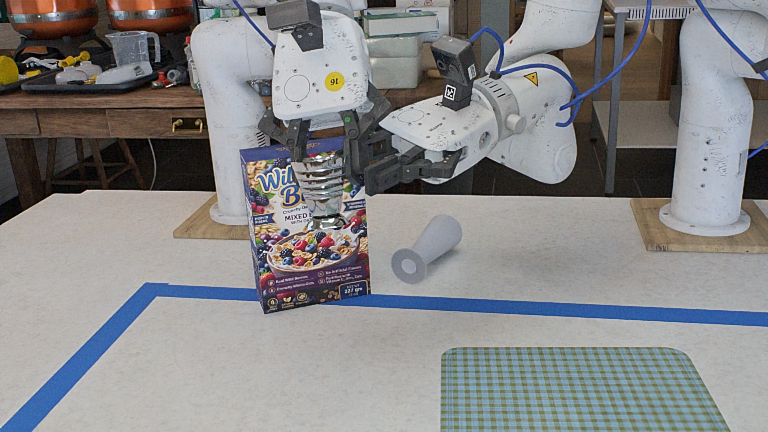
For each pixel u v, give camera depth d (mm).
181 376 823
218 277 1053
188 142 4554
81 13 2533
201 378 817
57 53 2556
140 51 2188
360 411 748
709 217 1079
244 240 1174
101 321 949
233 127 1159
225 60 1121
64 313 974
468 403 746
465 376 791
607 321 889
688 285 964
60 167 3693
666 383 762
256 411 756
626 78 5678
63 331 930
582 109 4849
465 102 818
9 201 3314
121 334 915
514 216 1214
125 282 1053
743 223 1086
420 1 2207
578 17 846
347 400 766
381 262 1074
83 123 2124
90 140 3294
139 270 1088
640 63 6204
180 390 798
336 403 763
